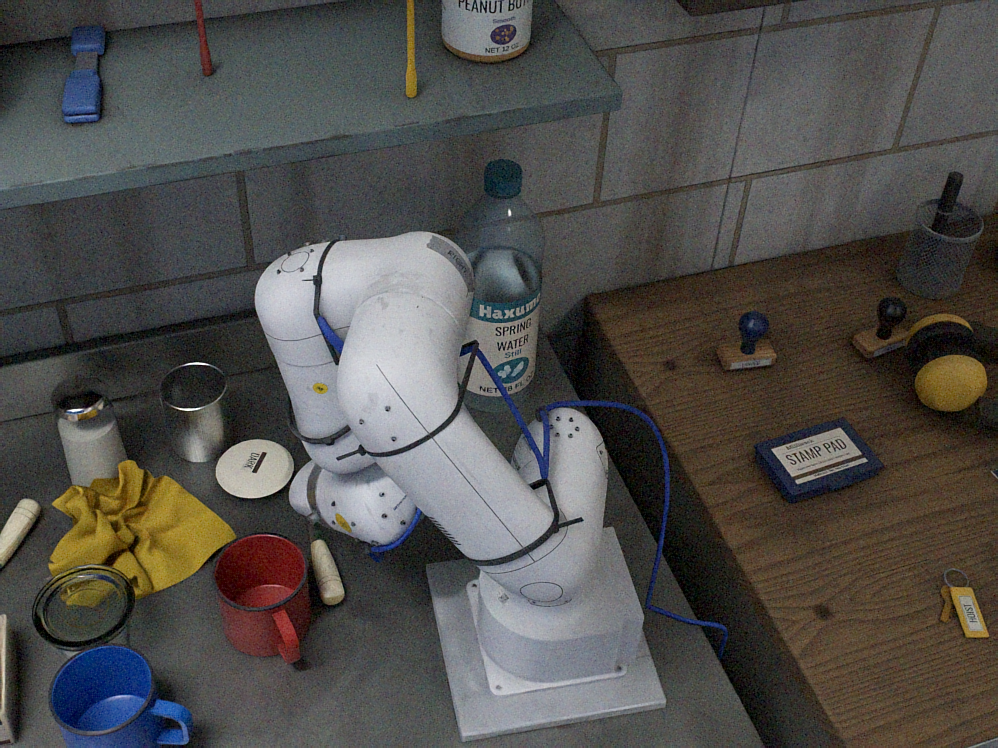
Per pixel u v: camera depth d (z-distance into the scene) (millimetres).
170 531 1276
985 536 1316
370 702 1149
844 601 1250
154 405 1404
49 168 980
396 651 1189
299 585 1138
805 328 1539
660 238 1550
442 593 1223
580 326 1610
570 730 1137
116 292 1334
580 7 1284
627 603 1133
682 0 1238
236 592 1214
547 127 1375
